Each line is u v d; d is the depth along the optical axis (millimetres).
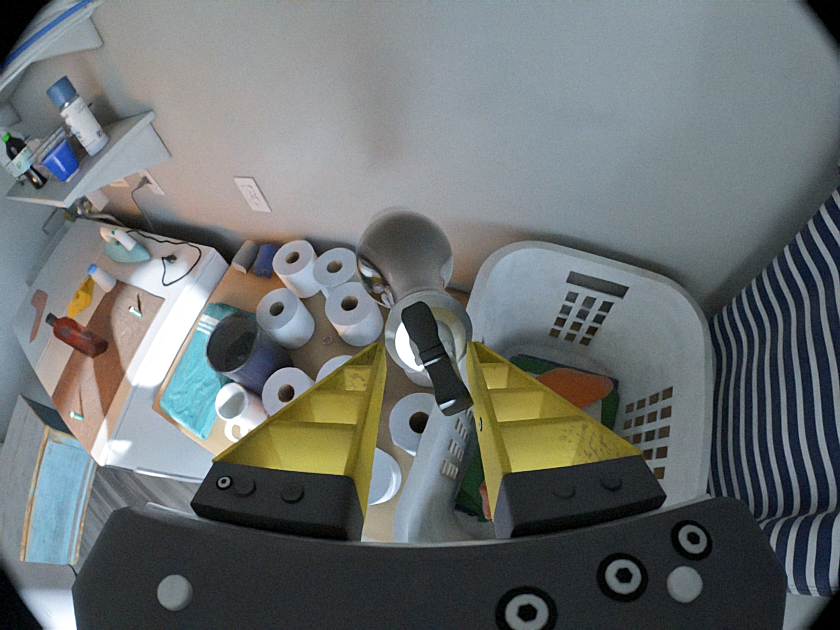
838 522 115
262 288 858
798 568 135
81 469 980
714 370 443
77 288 879
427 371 97
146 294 799
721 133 272
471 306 479
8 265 1082
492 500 69
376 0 289
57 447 864
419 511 386
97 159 455
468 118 412
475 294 488
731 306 413
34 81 439
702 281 482
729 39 180
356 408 90
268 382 618
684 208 388
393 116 444
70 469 917
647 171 371
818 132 186
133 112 543
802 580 124
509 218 552
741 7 144
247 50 379
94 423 608
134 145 550
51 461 819
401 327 115
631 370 602
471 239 634
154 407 708
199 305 857
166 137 607
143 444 708
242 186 702
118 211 1129
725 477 331
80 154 487
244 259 856
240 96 467
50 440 831
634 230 465
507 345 709
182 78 441
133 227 1234
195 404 686
